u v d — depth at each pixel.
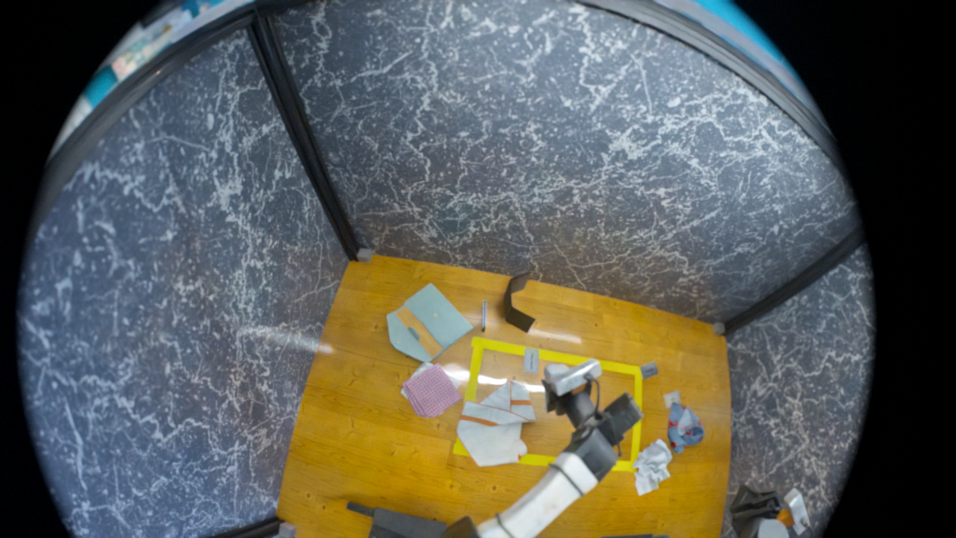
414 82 0.416
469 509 0.699
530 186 0.600
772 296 0.584
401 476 0.736
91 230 0.167
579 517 0.672
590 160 0.491
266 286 0.584
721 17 0.740
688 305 0.826
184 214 0.323
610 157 0.468
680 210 0.512
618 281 0.833
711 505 0.626
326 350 0.875
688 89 0.273
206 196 0.357
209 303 0.422
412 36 0.330
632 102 0.346
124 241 0.225
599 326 0.889
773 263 0.491
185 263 0.350
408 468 0.745
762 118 0.226
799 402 0.429
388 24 0.310
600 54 0.290
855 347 0.234
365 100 0.461
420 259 0.979
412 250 0.938
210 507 0.419
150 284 0.287
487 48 0.335
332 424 0.790
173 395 0.350
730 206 0.432
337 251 0.895
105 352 0.215
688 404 0.773
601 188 0.546
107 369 0.218
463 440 0.770
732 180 0.376
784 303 0.546
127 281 0.243
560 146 0.483
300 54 0.356
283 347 0.691
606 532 0.646
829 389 0.316
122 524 0.194
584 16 0.240
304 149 0.549
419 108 0.469
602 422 0.424
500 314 0.911
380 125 0.517
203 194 0.349
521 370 0.843
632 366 0.834
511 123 0.465
